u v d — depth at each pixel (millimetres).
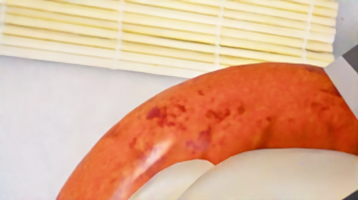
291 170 80
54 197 270
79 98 276
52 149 270
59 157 271
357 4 351
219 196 79
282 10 314
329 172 81
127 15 278
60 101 272
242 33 305
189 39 293
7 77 261
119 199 90
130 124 94
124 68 277
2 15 252
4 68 261
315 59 324
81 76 276
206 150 89
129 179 90
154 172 90
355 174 81
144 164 90
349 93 70
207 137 89
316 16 323
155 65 283
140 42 281
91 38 269
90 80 278
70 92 274
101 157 94
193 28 293
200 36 295
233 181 79
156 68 283
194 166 88
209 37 297
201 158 89
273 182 79
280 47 314
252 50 308
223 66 299
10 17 254
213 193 79
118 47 274
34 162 266
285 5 314
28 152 265
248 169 80
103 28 273
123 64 276
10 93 262
